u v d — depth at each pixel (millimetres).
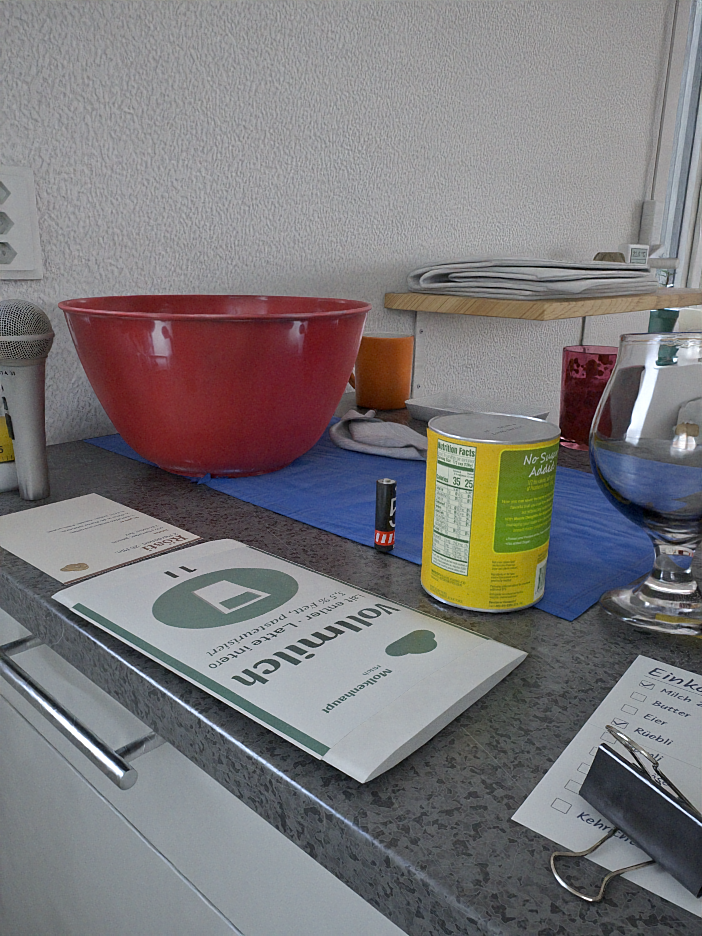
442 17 1072
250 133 871
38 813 631
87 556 487
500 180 1264
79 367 776
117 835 518
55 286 739
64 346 759
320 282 1005
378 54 995
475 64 1150
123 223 778
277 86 886
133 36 744
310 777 286
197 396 578
